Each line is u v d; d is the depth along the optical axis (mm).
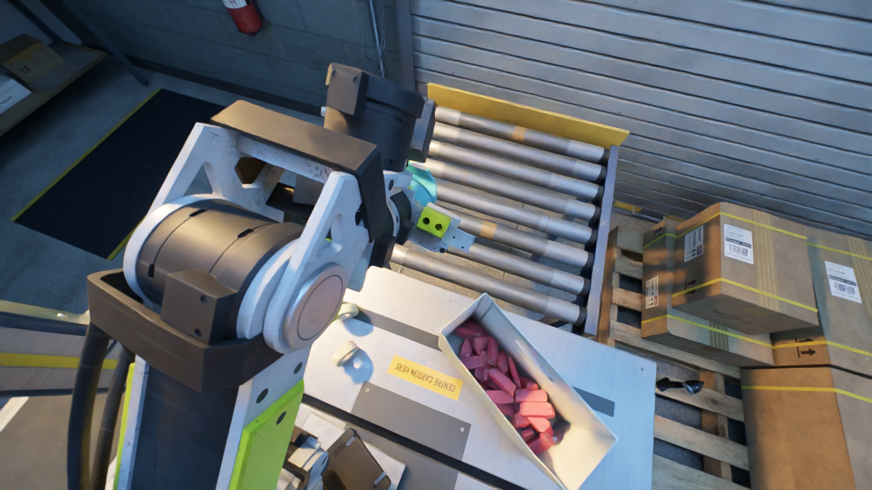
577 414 464
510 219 798
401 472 537
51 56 2020
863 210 1305
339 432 563
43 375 316
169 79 2323
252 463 134
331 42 1575
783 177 1301
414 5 1207
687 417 1347
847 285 1135
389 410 588
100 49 2356
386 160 182
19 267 1650
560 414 544
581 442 452
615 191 1705
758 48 963
